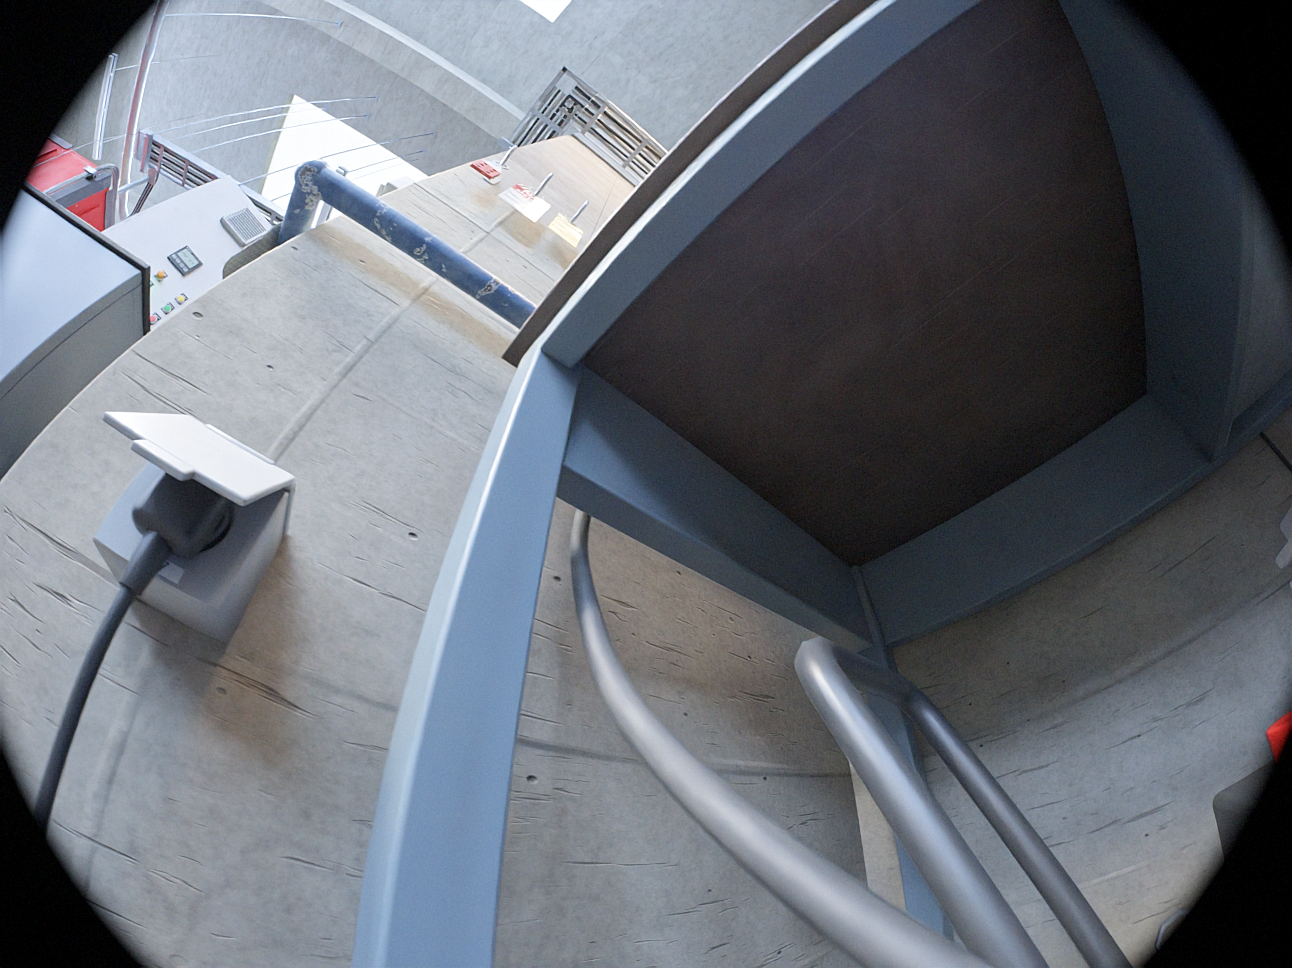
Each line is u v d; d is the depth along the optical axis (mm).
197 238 933
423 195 507
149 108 2401
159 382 180
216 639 158
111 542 104
